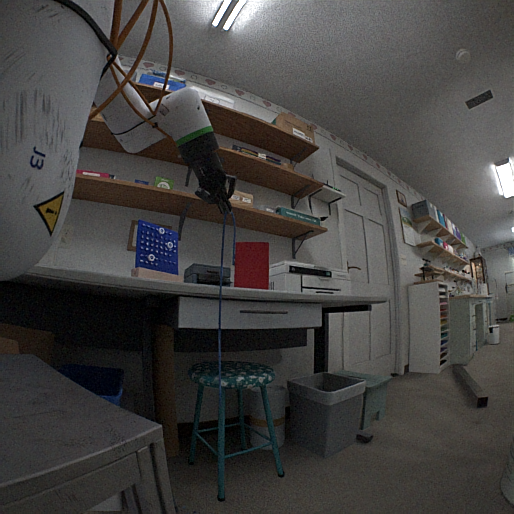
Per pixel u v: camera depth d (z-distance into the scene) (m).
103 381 0.675
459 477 0.428
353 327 1.806
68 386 0.220
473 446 0.567
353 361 1.745
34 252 0.087
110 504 0.343
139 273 0.560
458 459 0.529
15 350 0.329
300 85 1.558
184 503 0.465
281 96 1.684
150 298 0.582
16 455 0.065
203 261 1.204
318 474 0.667
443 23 0.757
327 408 0.825
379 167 2.470
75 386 0.228
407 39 0.976
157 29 0.963
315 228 1.352
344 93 1.595
